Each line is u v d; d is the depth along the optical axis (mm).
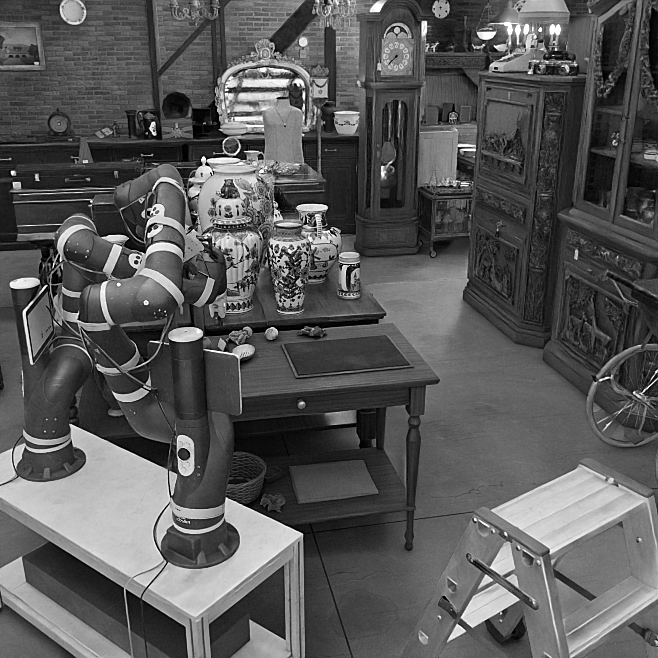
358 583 2699
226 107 7294
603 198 4094
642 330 3636
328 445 3620
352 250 6989
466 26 8926
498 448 3596
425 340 4891
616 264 3731
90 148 6812
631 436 3188
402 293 5801
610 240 3781
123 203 2005
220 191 3222
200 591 1853
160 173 1951
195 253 2188
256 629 2282
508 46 7018
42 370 2257
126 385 1895
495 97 4928
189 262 2250
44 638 2449
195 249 2176
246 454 2946
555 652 1666
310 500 2824
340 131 7312
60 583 2327
